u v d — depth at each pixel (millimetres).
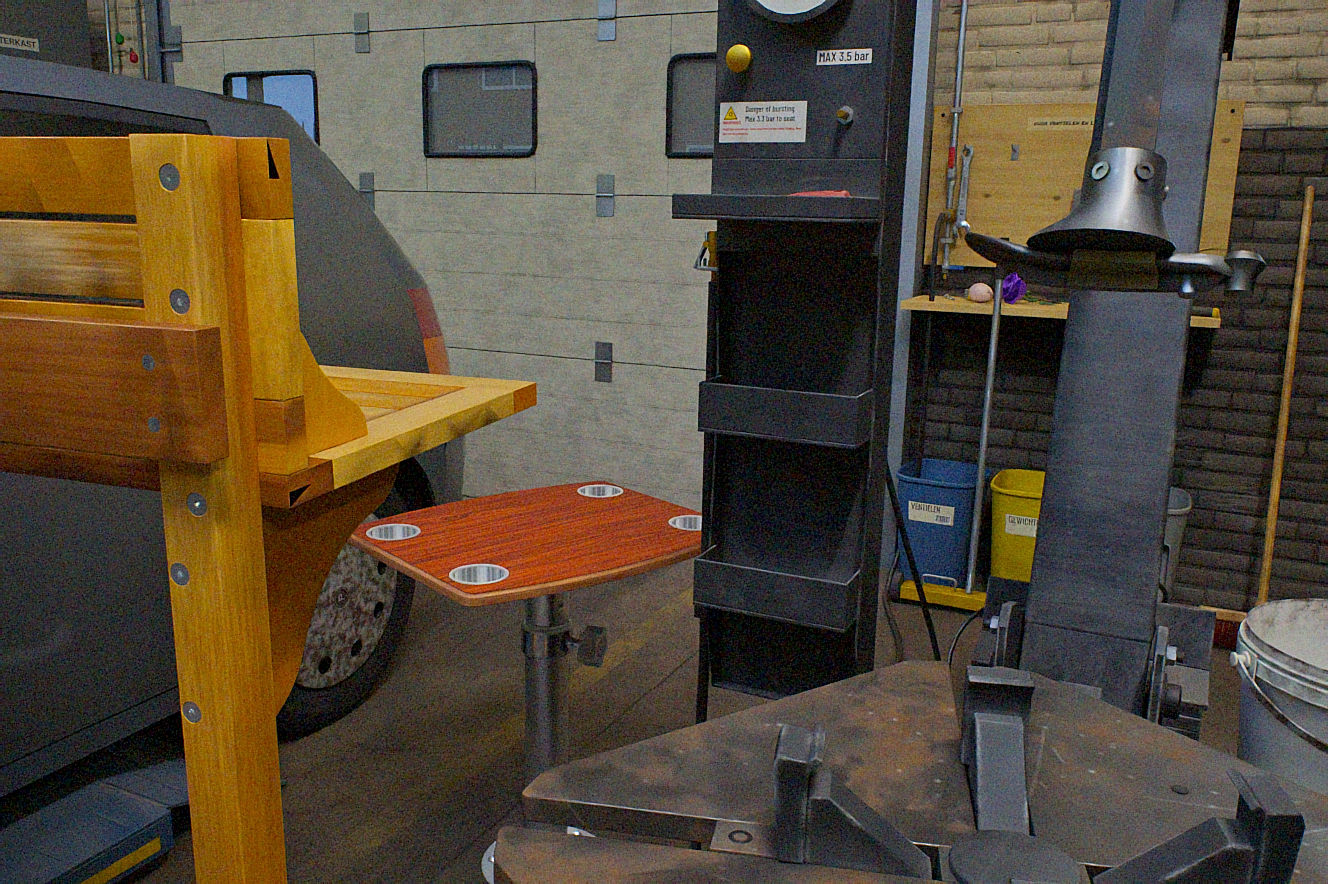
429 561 1691
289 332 659
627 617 3240
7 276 708
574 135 4012
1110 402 1192
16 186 690
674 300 3955
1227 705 2743
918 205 3480
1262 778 664
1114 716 902
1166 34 916
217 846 696
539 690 1902
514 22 4037
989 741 781
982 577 3663
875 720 886
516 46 4051
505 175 4168
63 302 702
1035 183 3403
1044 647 1161
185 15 4717
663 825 747
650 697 2718
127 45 4984
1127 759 831
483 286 4300
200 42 4708
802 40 990
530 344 4253
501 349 4316
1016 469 3549
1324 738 970
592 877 672
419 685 2757
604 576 1666
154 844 1945
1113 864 697
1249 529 3331
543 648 1877
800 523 1137
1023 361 3534
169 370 604
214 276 623
